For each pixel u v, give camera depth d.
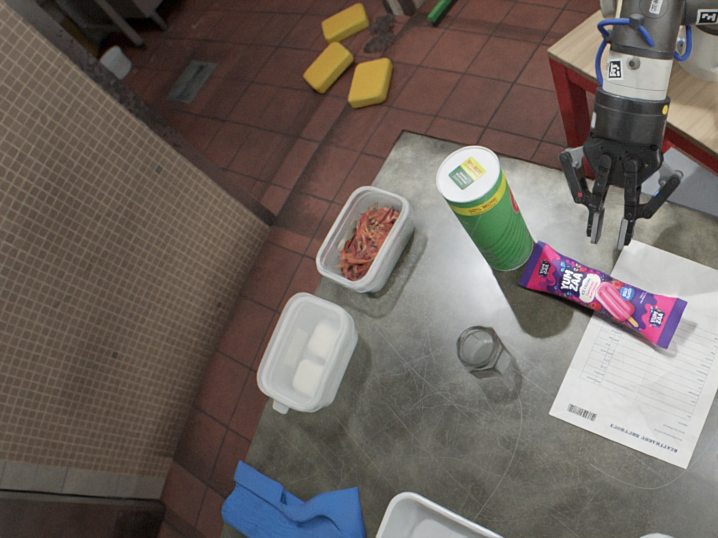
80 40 1.759
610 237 0.692
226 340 1.466
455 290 0.674
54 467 0.914
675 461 0.619
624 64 0.473
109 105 0.834
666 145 1.392
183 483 1.345
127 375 1.128
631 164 0.539
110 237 0.966
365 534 0.594
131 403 1.161
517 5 1.800
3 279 0.697
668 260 0.680
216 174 1.252
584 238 0.691
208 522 1.317
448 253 0.687
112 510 1.096
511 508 0.607
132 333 1.117
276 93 1.723
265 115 1.695
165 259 1.170
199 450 1.373
